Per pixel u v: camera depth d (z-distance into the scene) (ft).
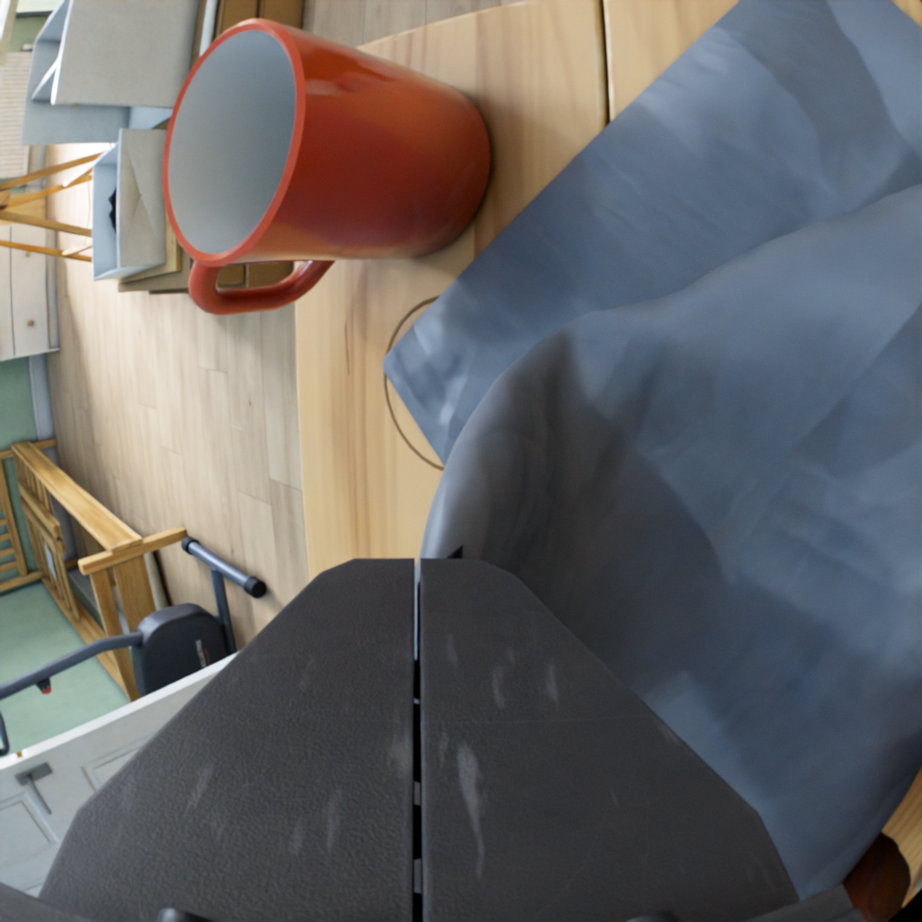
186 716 0.189
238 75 0.544
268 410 5.220
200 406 6.036
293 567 5.543
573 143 0.583
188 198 0.593
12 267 8.205
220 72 0.525
